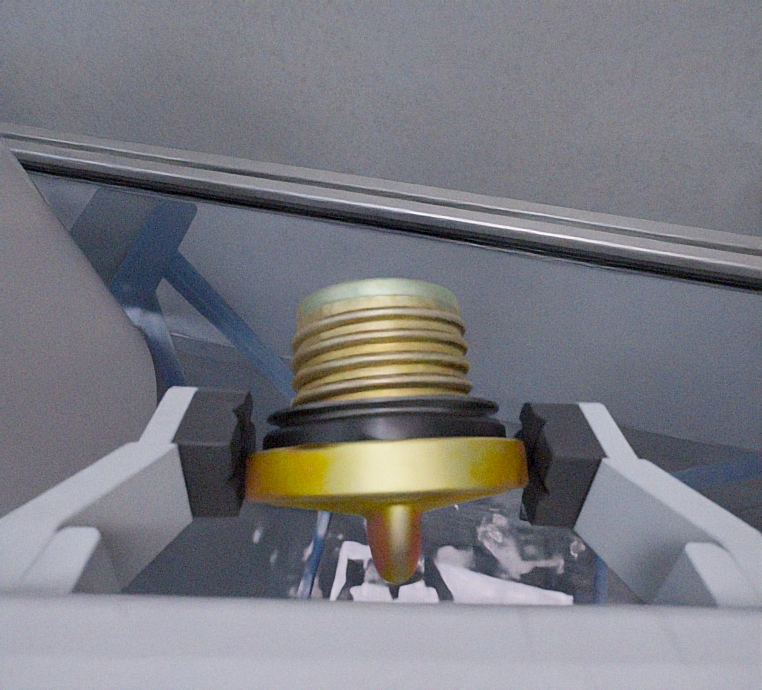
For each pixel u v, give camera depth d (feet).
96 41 1.616
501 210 1.176
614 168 1.583
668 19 1.192
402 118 1.604
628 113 1.415
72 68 1.735
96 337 0.756
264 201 1.239
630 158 1.539
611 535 0.274
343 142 1.746
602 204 1.720
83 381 0.715
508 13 1.260
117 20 1.532
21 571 0.188
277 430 0.277
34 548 0.196
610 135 1.487
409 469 0.231
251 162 1.264
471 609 0.164
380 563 0.246
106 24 1.553
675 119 1.399
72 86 1.807
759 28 1.168
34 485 0.666
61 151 1.303
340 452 0.235
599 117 1.446
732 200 1.586
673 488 0.249
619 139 1.492
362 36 1.398
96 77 1.745
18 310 0.573
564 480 0.278
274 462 0.253
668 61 1.272
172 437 0.262
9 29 1.657
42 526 0.205
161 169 1.261
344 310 0.289
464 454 0.241
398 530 0.238
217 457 0.264
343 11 1.350
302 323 0.313
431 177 1.794
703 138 1.429
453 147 1.658
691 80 1.299
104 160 1.282
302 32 1.428
